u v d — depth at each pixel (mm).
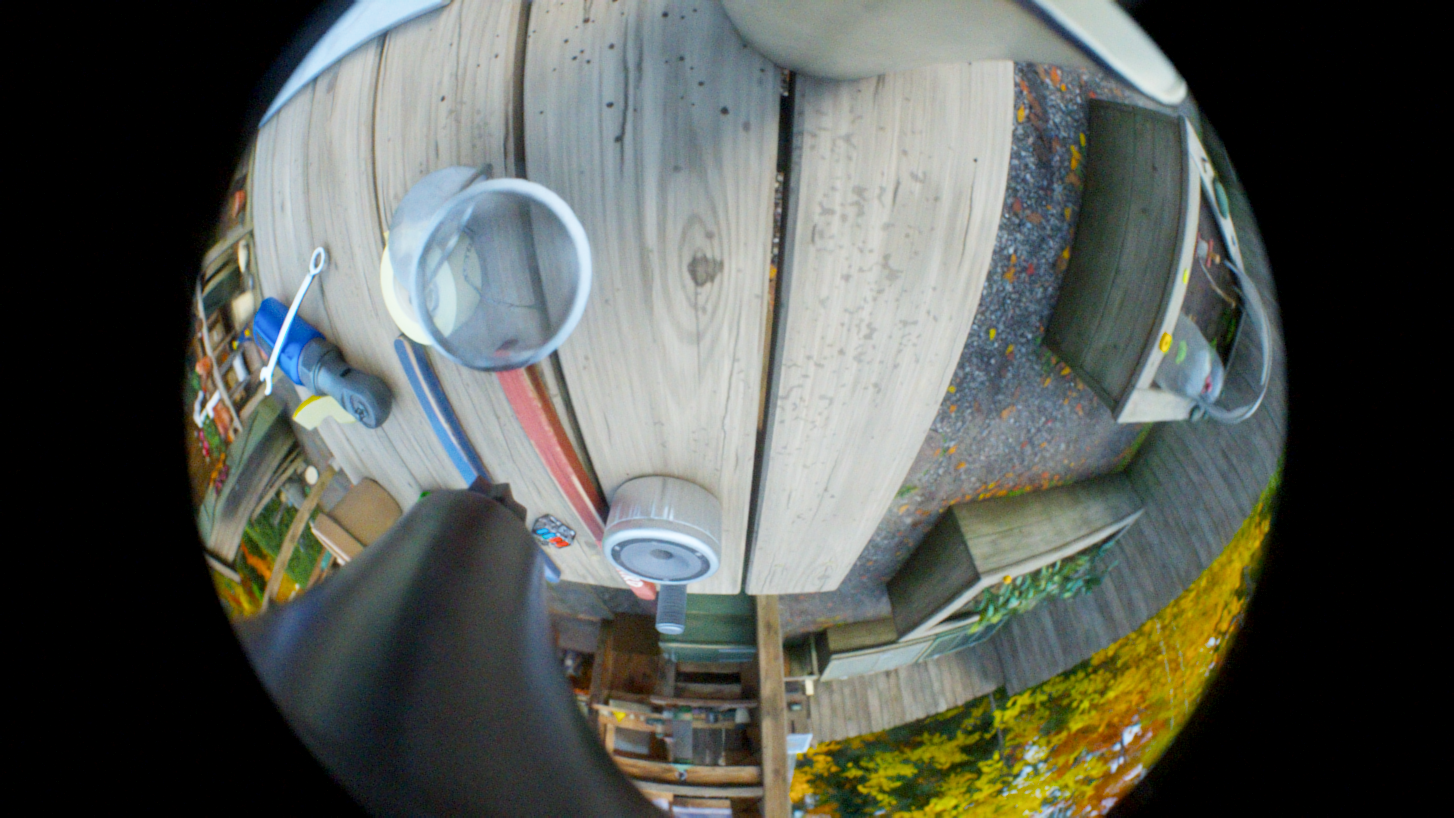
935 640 2727
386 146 65
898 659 2851
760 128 90
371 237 91
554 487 202
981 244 110
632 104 82
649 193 104
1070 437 1380
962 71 65
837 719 2613
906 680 2889
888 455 185
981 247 111
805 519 222
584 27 59
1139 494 1460
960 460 1424
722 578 280
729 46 70
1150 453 1387
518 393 141
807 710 2577
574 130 86
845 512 219
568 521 227
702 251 118
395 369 142
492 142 82
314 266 78
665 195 104
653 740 1927
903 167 95
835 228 112
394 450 191
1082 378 800
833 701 2803
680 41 68
